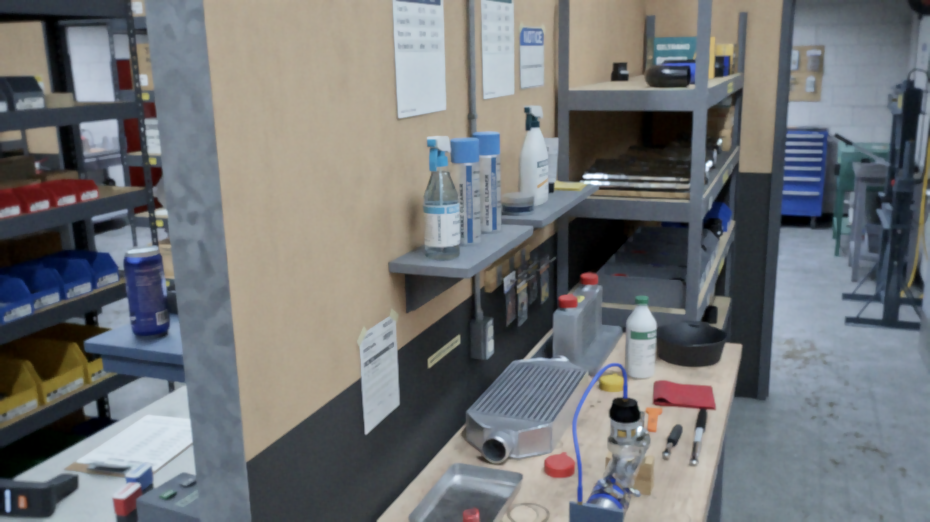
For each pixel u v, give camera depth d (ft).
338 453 5.313
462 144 6.036
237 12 4.081
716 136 13.260
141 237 29.806
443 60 6.409
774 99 13.681
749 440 13.355
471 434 6.871
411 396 6.295
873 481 12.014
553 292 9.851
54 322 10.949
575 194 8.308
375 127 5.477
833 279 22.369
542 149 7.682
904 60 27.593
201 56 3.906
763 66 13.627
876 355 16.855
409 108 5.907
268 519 4.629
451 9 6.501
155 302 4.877
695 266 9.154
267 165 4.396
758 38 13.559
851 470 12.339
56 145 19.575
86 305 11.428
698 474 6.293
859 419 14.006
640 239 11.848
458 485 6.198
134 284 4.823
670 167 9.988
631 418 5.639
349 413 5.412
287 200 4.590
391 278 5.846
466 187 6.109
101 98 32.882
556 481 6.241
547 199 7.903
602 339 9.245
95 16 12.076
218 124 4.006
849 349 17.222
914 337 17.830
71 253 12.348
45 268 11.248
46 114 10.615
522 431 6.539
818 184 27.987
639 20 13.648
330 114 4.946
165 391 15.900
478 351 7.354
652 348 8.093
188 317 4.298
